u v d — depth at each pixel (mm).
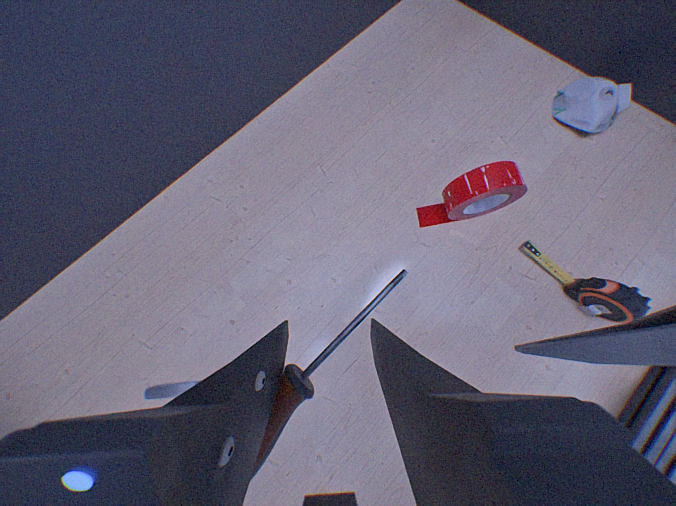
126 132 339
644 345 59
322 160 445
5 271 348
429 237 399
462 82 478
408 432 78
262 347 91
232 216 423
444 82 480
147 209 433
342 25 475
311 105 478
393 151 444
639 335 60
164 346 371
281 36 404
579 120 420
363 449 327
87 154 324
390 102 473
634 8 379
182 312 383
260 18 363
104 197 376
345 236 406
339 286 384
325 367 355
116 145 341
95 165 339
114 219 411
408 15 531
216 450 58
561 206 405
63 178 323
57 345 378
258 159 451
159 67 316
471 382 342
